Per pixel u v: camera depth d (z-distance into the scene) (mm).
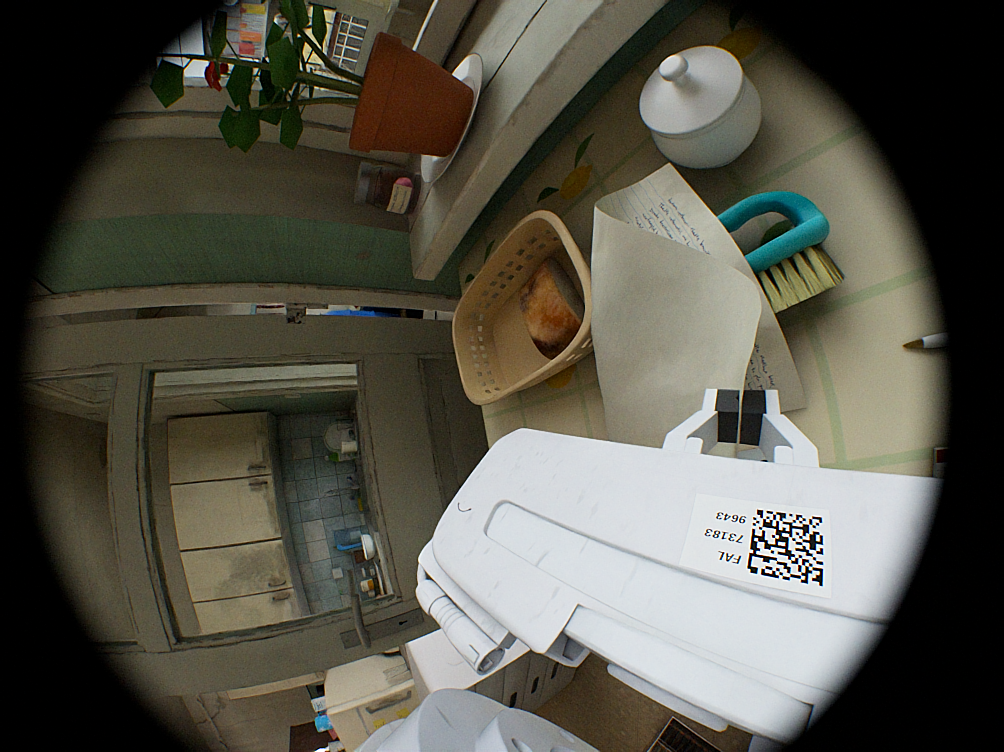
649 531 61
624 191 174
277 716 1020
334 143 368
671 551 53
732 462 61
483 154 225
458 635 69
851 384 95
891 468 71
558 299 262
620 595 53
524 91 165
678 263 122
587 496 80
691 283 121
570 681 1162
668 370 151
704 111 98
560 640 64
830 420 107
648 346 158
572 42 117
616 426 216
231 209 274
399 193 354
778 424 66
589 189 256
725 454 113
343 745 831
